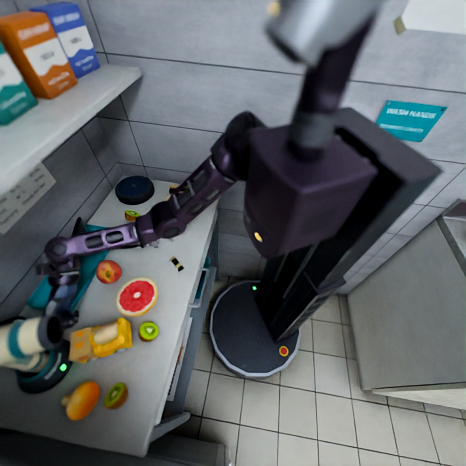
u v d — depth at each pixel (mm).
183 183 574
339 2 198
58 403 509
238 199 1041
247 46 591
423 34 522
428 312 907
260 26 556
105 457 600
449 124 661
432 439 1160
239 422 1167
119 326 529
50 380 517
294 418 1188
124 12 575
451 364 779
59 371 529
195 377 1279
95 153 837
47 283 675
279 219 371
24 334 396
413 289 1005
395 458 1110
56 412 499
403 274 1083
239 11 540
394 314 1102
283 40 212
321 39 212
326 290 657
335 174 328
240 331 1213
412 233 1040
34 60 452
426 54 548
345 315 1539
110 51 649
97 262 727
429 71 573
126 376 546
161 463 639
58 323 455
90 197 846
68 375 542
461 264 799
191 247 785
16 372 498
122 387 506
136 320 627
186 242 797
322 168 335
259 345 1175
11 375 536
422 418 1212
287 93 663
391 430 1175
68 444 644
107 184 931
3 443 556
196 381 1268
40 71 467
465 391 757
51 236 703
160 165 953
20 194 588
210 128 787
